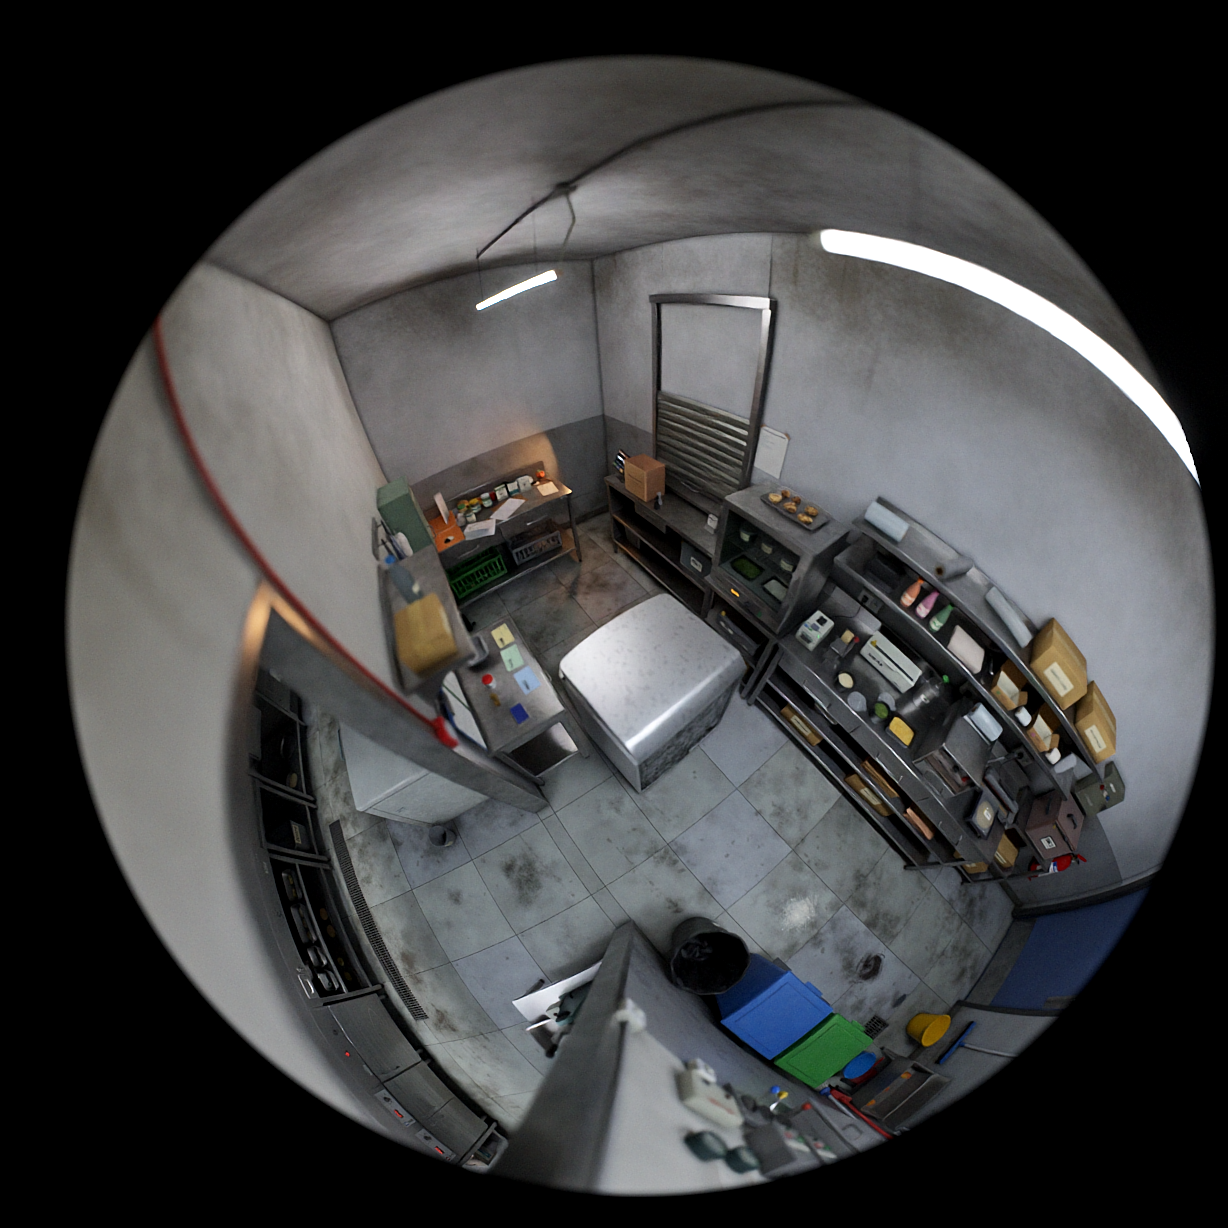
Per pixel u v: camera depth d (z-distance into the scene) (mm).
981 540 1002
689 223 866
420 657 853
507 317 1836
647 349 2070
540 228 819
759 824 1905
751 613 1907
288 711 2052
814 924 1422
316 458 741
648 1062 331
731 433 1956
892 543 1204
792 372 1377
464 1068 618
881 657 1573
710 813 1976
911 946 1115
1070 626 669
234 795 143
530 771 1864
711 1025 810
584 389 2734
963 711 1164
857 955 1200
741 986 1016
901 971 1002
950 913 1173
